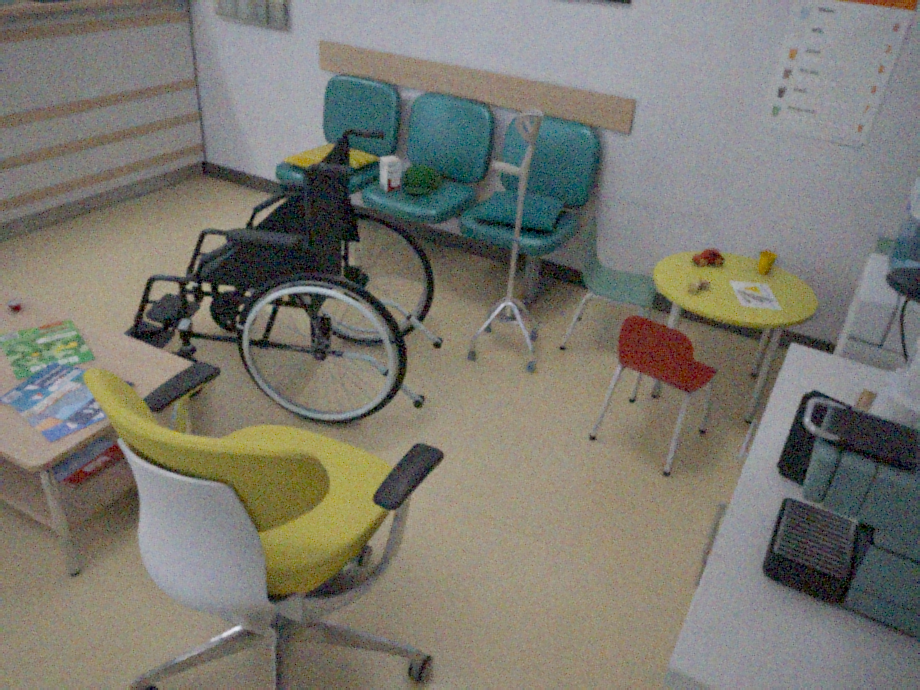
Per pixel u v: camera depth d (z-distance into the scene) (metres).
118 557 2.160
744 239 3.374
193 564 1.389
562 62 3.441
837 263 3.222
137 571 2.123
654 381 3.027
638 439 2.814
